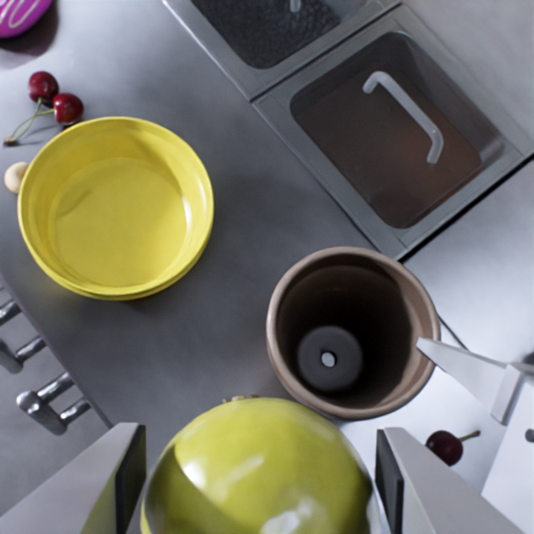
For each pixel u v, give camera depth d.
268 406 0.199
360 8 0.700
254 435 0.188
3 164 0.592
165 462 0.196
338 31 0.666
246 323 0.573
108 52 0.636
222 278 0.582
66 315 0.559
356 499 0.187
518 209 0.632
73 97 0.593
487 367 0.353
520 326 0.598
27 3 0.606
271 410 0.197
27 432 1.369
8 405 1.381
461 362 0.374
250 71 0.642
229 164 0.615
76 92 0.620
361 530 0.185
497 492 0.321
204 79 0.638
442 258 0.609
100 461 0.174
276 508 0.176
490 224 0.625
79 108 0.594
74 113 0.592
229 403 0.206
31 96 0.597
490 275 0.609
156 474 0.197
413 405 0.567
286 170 0.619
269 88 0.640
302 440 0.189
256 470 0.181
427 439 0.523
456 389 0.575
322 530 0.177
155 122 0.619
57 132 0.606
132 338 0.559
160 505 0.188
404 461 0.177
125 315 0.564
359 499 0.188
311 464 0.184
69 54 0.631
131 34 0.644
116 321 0.562
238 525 0.175
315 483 0.181
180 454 0.193
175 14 0.652
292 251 0.596
